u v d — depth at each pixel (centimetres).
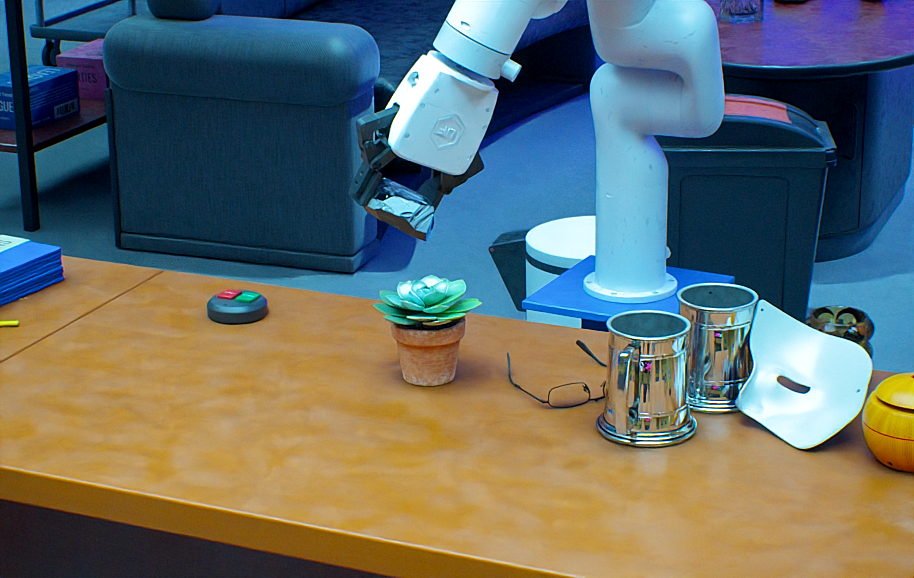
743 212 436.6
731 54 476.2
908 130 533.5
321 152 482.9
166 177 500.2
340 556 197.0
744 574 186.5
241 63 478.3
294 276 491.1
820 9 524.5
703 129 259.7
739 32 499.2
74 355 242.1
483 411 224.0
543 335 246.4
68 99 552.1
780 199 434.9
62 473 209.8
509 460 211.4
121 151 502.8
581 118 631.9
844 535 193.8
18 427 221.5
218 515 201.7
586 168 578.0
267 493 204.5
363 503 202.0
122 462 212.2
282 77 475.6
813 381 220.7
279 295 261.5
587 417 222.0
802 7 527.3
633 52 254.0
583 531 195.4
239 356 241.0
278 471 209.6
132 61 488.7
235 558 231.9
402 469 209.6
